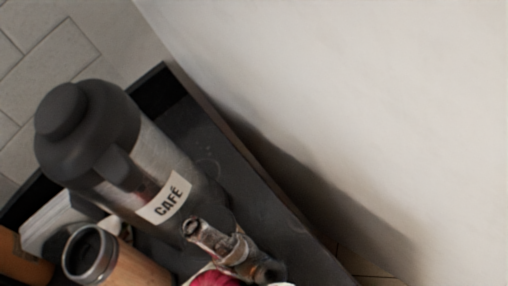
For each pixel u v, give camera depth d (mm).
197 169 587
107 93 402
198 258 535
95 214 636
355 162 655
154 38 663
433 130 428
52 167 369
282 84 543
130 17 599
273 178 1202
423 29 302
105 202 449
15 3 414
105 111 392
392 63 363
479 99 340
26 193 600
